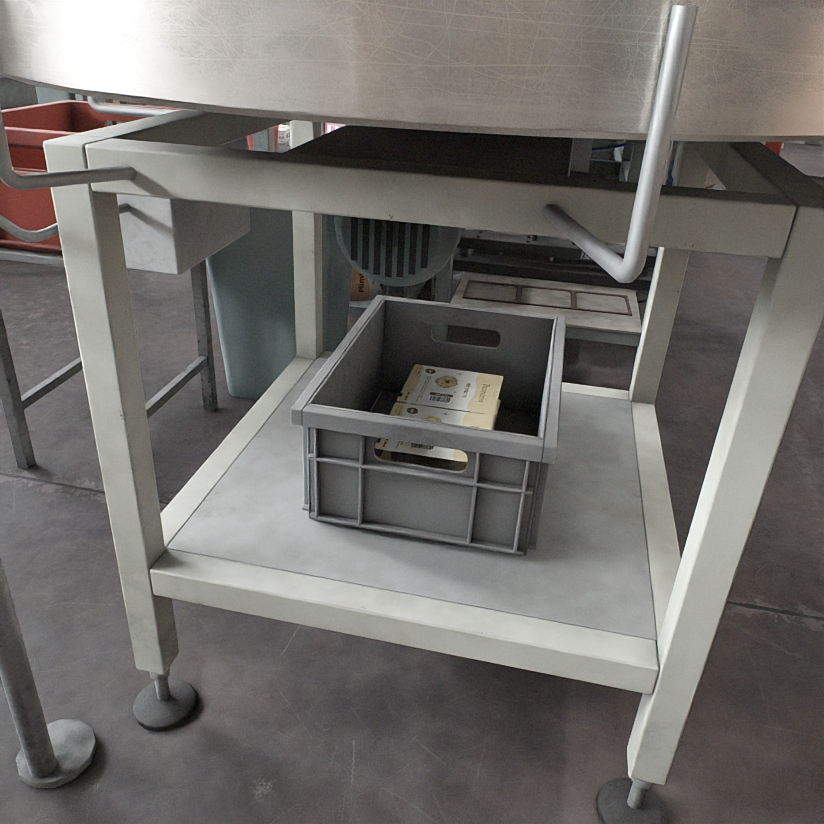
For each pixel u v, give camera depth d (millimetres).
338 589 823
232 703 989
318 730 958
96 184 634
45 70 480
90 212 648
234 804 865
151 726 944
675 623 712
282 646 1080
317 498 899
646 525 952
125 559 840
